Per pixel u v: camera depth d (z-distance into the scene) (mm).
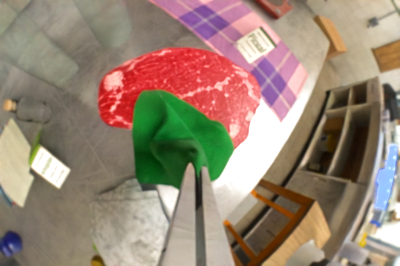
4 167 114
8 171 118
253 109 237
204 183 97
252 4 276
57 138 180
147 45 220
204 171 106
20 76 150
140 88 199
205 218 74
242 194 245
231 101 227
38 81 167
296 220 366
